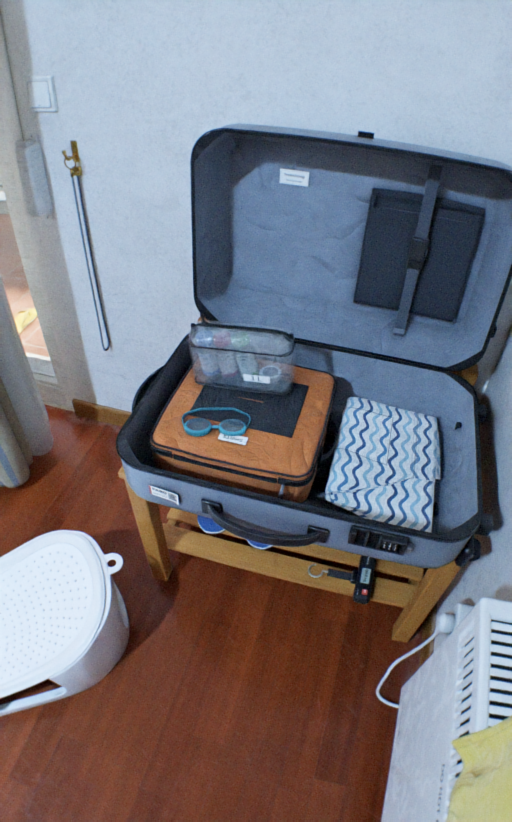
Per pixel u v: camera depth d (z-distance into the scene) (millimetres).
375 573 1310
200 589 1257
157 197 1086
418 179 908
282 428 900
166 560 1223
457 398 1009
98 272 1275
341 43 782
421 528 851
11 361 1242
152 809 869
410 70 784
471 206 909
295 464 845
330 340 1066
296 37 793
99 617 973
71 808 854
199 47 842
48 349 1561
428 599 990
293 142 922
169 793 896
